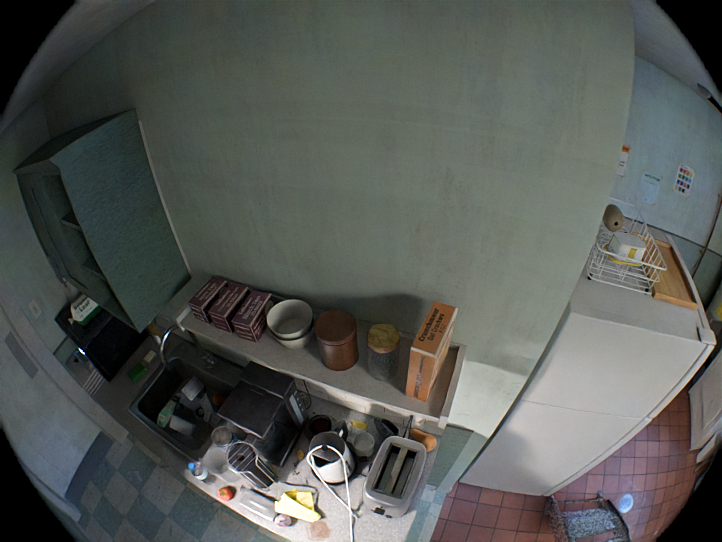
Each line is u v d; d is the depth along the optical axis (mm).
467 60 451
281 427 1234
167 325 1638
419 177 621
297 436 1210
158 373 1452
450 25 422
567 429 1068
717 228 1763
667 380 735
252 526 1585
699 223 1889
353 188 691
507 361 838
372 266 808
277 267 945
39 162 560
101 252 764
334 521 969
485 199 596
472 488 1763
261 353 882
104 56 661
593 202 506
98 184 703
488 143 529
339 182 694
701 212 1822
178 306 1420
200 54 593
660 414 1835
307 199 754
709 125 1303
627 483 1489
